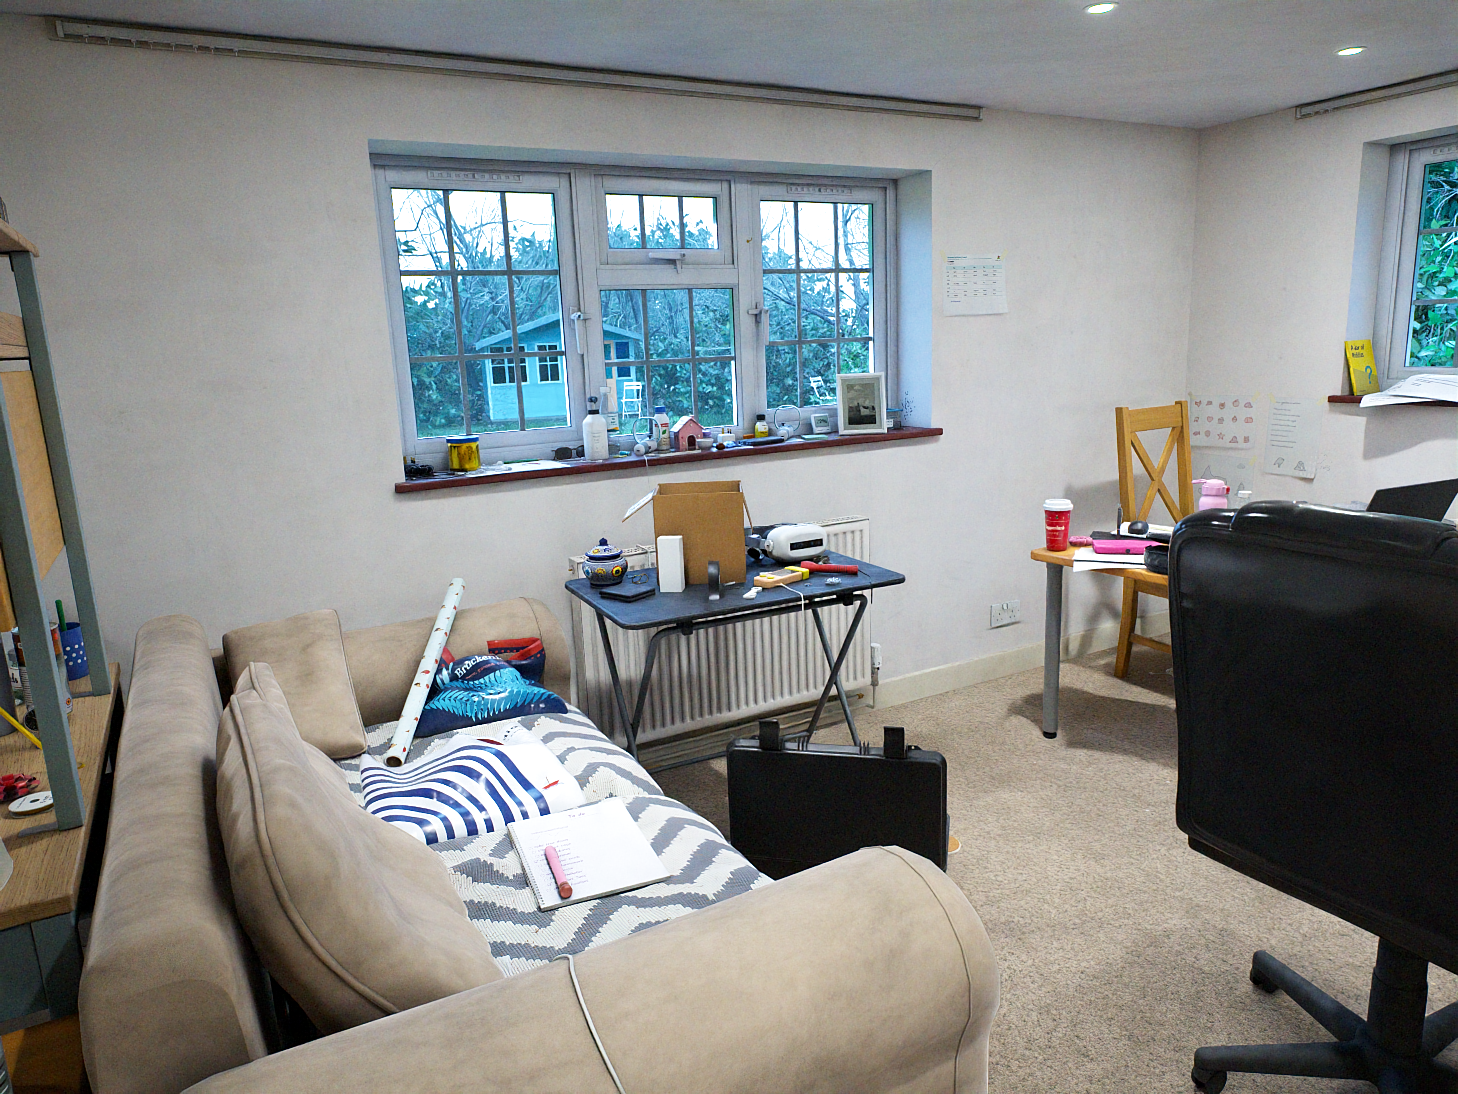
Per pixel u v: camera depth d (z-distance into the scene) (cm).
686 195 312.4
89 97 217.5
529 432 299.7
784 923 116.6
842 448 332.0
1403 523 124.5
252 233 237.1
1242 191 379.0
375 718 243.0
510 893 161.0
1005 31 250.8
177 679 175.4
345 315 250.1
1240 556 142.4
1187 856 250.9
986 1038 128.2
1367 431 350.8
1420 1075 163.6
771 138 300.1
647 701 298.4
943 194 335.0
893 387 361.8
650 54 257.9
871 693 354.0
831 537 321.7
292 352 245.6
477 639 252.9
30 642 123.8
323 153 241.7
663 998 106.2
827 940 115.3
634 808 188.3
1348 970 204.9
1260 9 241.5
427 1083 94.7
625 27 234.9
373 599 265.1
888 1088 118.6
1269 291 375.1
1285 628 140.4
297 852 106.5
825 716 342.5
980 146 339.3
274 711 140.1
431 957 118.4
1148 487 411.3
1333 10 244.8
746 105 294.3
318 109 239.6
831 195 336.9
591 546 293.4
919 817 215.6
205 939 97.7
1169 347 403.3
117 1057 93.5
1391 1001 163.7
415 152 265.7
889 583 246.5
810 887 123.0
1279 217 367.9
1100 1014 194.9
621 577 251.8
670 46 251.6
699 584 249.9
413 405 282.2
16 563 121.7
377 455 259.5
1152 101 338.2
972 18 239.1
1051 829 267.1
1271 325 376.2
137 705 163.2
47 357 168.6
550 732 228.0
